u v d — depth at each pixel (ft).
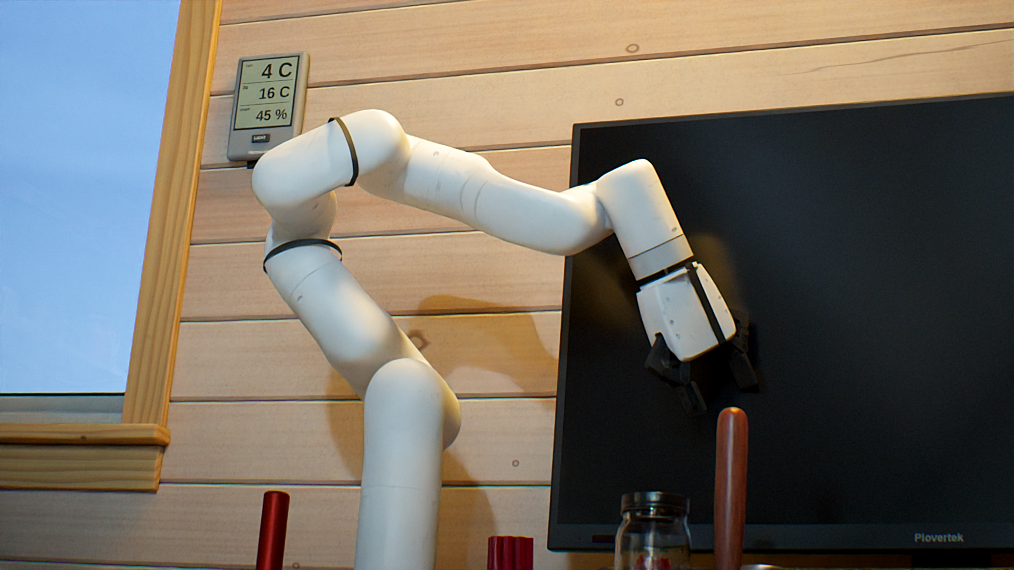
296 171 7.926
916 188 7.963
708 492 7.795
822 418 7.733
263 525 7.732
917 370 7.658
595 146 8.625
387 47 9.784
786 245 8.089
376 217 9.416
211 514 9.118
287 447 9.104
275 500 7.757
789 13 8.986
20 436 9.540
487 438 8.729
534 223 7.742
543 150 9.206
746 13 9.074
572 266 8.436
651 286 7.764
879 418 7.641
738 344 7.851
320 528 8.870
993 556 7.655
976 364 7.574
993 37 8.543
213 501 9.141
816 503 7.604
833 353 7.823
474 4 9.684
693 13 9.183
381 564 7.389
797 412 7.784
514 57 9.472
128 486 9.301
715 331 7.778
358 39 9.872
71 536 9.366
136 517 9.268
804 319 7.929
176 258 9.711
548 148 9.200
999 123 7.932
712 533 7.721
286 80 9.853
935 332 7.691
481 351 8.914
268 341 9.375
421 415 7.604
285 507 7.767
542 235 7.735
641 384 8.094
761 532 7.645
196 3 10.306
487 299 9.008
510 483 8.611
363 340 7.804
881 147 8.095
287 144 8.009
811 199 8.126
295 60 9.880
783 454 7.737
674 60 9.124
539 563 8.396
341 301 7.885
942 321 7.698
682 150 8.451
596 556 8.309
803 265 8.024
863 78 8.712
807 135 8.249
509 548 7.032
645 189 7.791
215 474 9.195
